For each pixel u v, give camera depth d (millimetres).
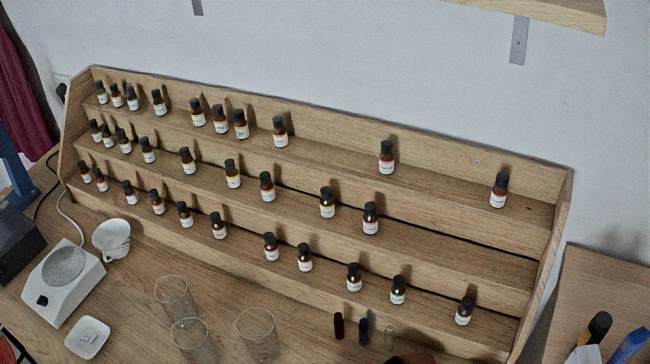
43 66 1284
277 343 851
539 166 710
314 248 908
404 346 824
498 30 631
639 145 614
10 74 1343
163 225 1003
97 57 1118
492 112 721
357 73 800
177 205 956
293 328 874
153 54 1010
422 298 818
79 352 829
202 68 966
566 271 739
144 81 1048
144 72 1065
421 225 837
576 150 682
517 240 751
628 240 724
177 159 1040
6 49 1245
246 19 833
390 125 814
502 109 709
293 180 924
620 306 667
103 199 1082
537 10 421
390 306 813
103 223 1040
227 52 906
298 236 908
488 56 665
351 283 823
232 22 852
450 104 751
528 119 695
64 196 1211
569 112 650
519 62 641
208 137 959
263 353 791
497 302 763
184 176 994
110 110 1079
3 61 1315
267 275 914
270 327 840
